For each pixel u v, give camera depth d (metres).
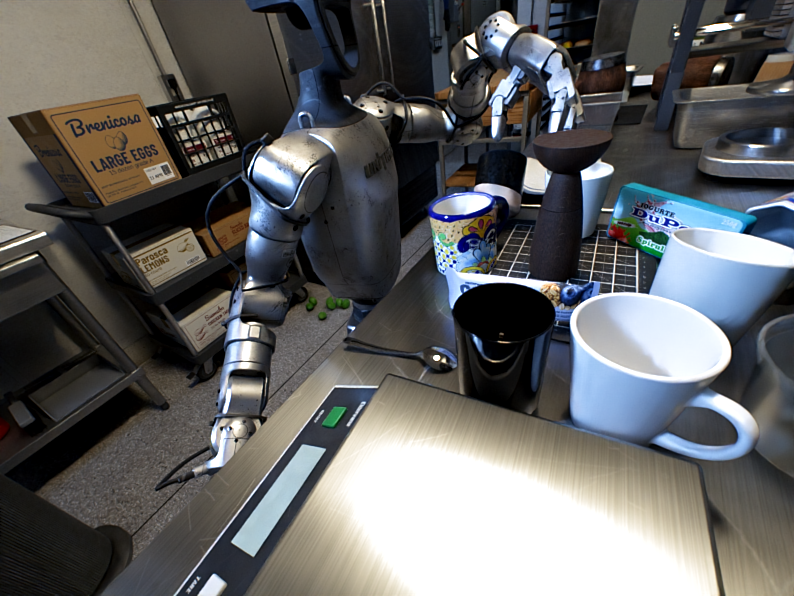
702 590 0.147
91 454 1.476
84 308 1.275
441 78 4.113
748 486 0.236
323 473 0.216
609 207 0.607
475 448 0.214
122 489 1.319
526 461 0.203
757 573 0.200
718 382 0.302
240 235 1.771
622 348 0.282
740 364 0.313
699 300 0.289
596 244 0.508
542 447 0.208
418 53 2.225
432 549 0.174
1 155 1.344
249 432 0.391
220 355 1.886
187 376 1.664
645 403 0.214
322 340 1.859
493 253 0.483
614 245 0.499
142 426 1.559
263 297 0.471
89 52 1.494
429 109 0.632
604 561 0.160
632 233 0.479
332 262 0.548
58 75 1.430
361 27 1.750
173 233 1.537
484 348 0.237
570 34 2.980
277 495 0.240
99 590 1.036
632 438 0.246
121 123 1.253
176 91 1.749
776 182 0.588
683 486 0.180
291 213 0.409
